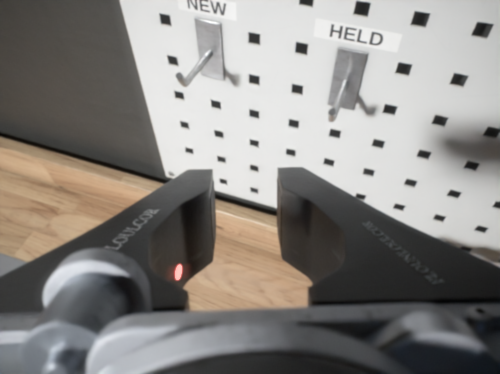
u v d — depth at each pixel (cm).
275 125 39.4
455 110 32.0
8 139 59.5
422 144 35.5
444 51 28.9
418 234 9.9
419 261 8.8
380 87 32.7
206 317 5.5
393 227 10.3
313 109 36.5
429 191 39.3
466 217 40.2
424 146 35.5
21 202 60.5
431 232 43.5
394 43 29.7
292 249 13.3
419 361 5.1
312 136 38.9
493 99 30.4
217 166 47.3
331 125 37.1
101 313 6.1
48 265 8.9
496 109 30.9
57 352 5.7
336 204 11.7
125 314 6.6
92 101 49.3
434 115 33.0
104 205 60.2
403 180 39.3
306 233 12.5
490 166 34.9
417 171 37.9
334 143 38.6
